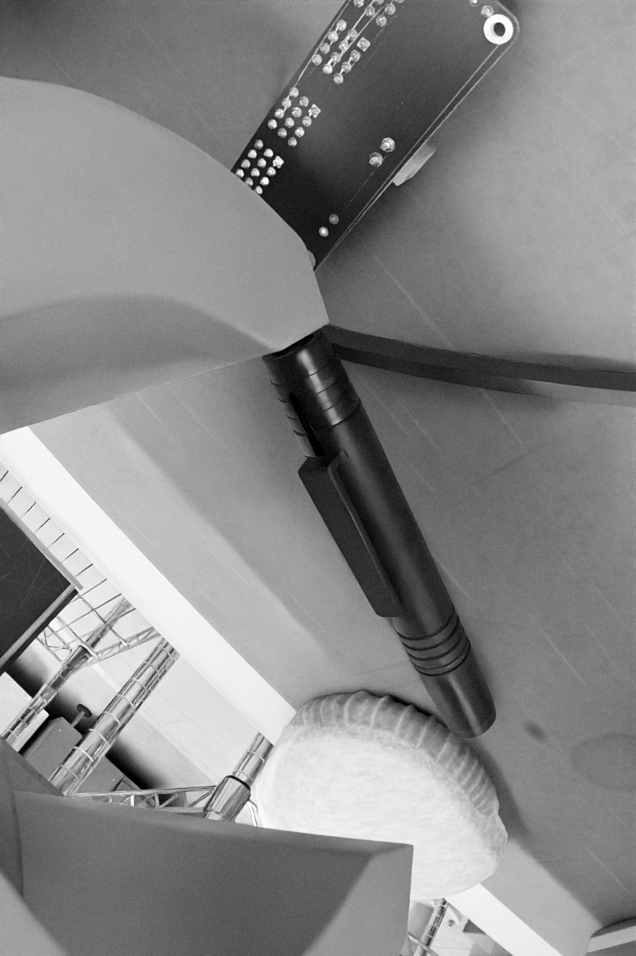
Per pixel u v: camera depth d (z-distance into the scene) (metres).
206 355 0.075
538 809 0.230
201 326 0.065
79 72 0.147
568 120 0.112
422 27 0.104
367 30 0.108
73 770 0.692
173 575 0.243
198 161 0.066
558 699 0.194
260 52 0.128
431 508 0.175
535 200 0.123
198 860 0.081
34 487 0.257
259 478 0.196
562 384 0.134
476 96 0.116
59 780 0.679
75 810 0.101
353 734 0.216
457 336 0.146
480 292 0.138
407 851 0.093
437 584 0.175
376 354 0.149
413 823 0.205
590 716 0.192
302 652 0.235
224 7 0.125
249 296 0.072
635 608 0.164
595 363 0.135
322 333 0.147
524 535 0.167
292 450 0.185
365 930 0.074
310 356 0.144
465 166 0.125
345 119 0.119
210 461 0.201
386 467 0.160
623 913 0.249
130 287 0.052
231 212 0.072
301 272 0.091
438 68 0.107
